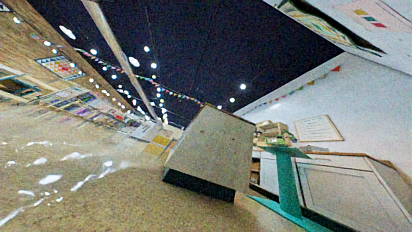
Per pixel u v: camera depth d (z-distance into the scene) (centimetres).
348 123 132.3
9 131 48.2
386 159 94.1
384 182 69.9
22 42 387.5
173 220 28.5
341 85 169.7
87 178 33.6
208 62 332.5
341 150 122.3
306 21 130.5
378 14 49.0
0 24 335.2
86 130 145.7
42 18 391.3
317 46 212.3
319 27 119.4
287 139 184.7
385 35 64.2
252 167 184.1
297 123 193.0
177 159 61.6
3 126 51.6
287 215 74.0
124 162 63.9
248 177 70.4
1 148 33.0
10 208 17.4
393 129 100.9
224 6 203.8
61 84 560.8
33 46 412.9
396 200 63.2
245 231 36.0
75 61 550.1
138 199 32.2
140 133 434.1
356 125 124.8
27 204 19.0
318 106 180.6
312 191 96.5
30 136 51.3
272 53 250.3
